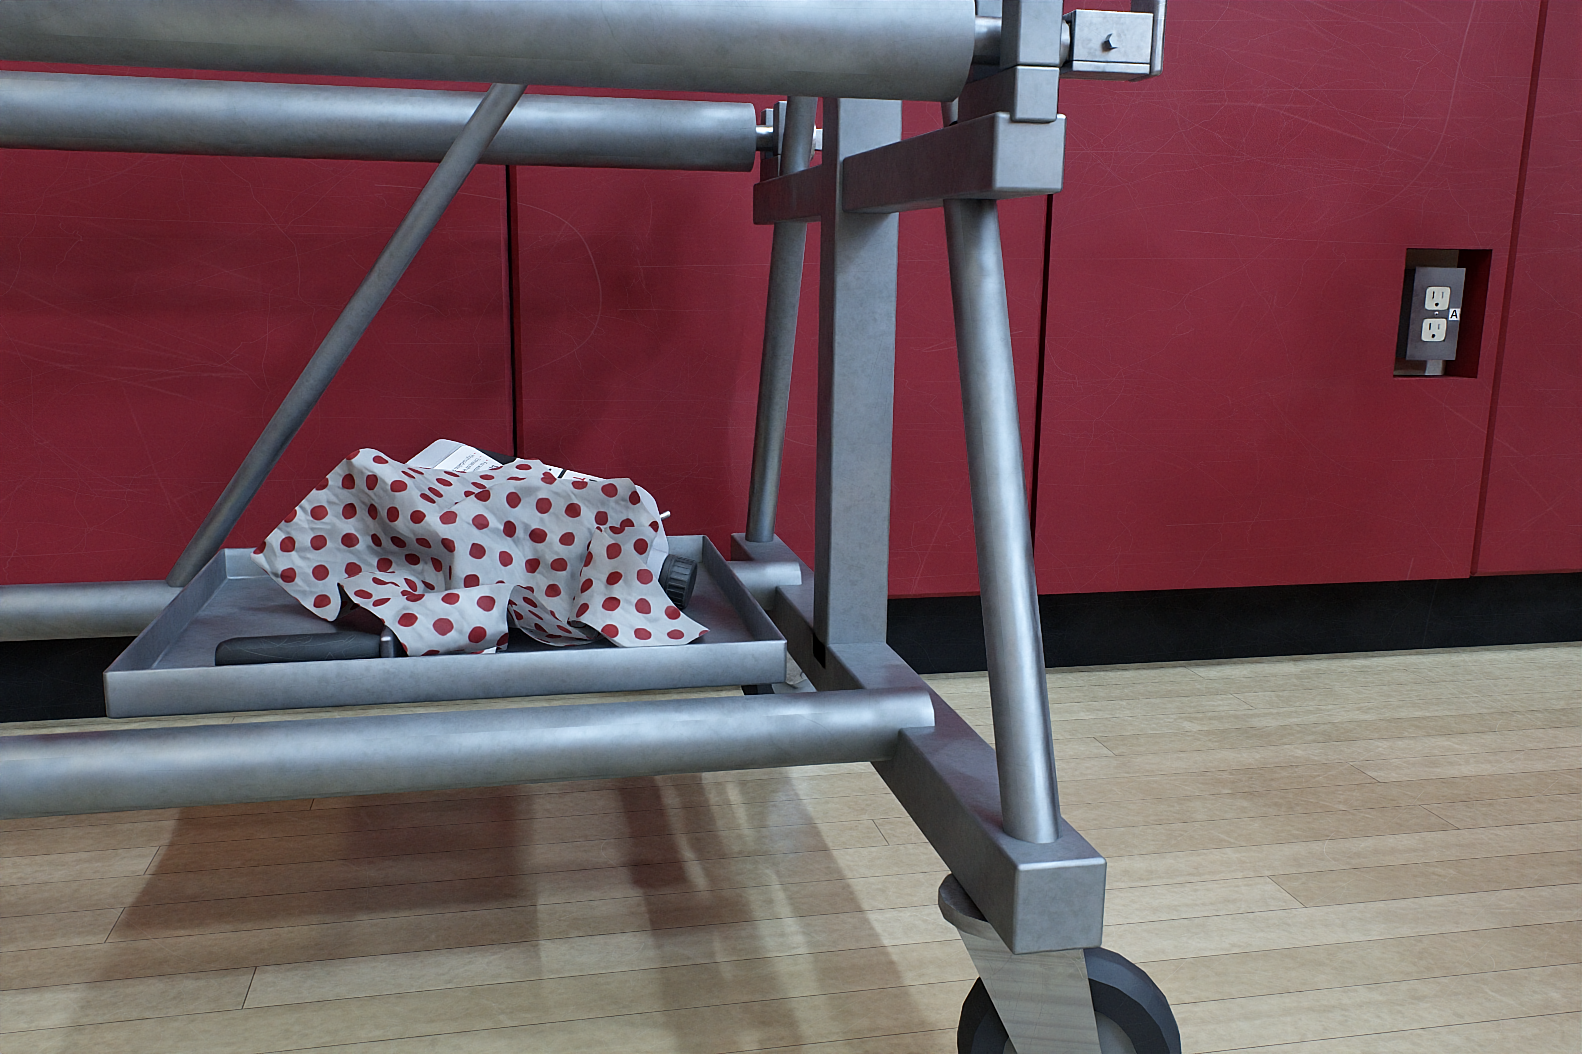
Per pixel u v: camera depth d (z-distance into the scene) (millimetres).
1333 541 1707
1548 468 1751
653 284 1465
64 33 608
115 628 1143
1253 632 1764
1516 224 1674
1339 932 1039
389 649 866
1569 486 1763
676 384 1492
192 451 1400
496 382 1451
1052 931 686
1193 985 959
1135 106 1539
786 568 1264
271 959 977
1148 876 1129
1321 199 1610
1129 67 722
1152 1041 741
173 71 1327
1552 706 1590
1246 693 1620
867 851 1168
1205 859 1163
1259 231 1601
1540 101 1644
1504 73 1627
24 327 1345
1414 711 1564
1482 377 1704
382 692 840
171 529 1411
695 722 847
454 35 637
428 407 1441
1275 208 1600
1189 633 1744
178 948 991
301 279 1389
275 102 1171
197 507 1412
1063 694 1606
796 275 1279
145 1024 893
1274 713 1549
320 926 1025
